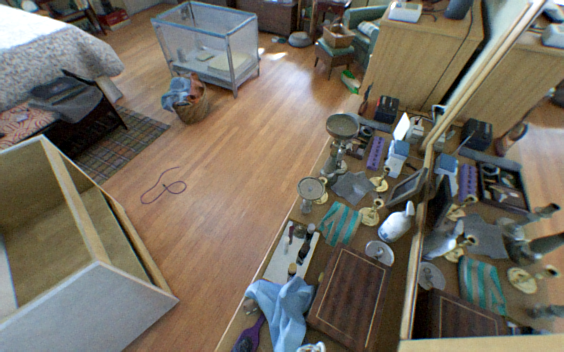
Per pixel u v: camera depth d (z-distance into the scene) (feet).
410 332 1.928
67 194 3.200
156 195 6.399
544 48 1.706
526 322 1.037
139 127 8.091
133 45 12.064
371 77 4.634
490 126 2.003
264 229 5.790
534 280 1.079
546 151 1.311
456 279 1.626
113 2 13.507
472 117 2.423
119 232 4.365
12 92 6.336
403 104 4.725
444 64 3.919
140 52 11.587
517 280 1.164
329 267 2.340
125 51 11.649
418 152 3.729
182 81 8.146
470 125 2.393
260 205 6.212
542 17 1.897
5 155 3.684
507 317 1.136
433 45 3.803
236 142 7.682
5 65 6.048
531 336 0.971
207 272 5.158
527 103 1.643
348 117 2.665
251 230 5.773
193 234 5.705
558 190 1.143
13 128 5.755
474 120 2.350
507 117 1.811
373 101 4.620
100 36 12.731
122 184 6.625
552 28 1.709
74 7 11.213
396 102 4.247
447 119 3.076
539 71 1.656
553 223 1.100
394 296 2.473
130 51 11.650
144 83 9.855
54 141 6.226
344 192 3.245
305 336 2.110
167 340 4.401
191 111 7.736
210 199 6.324
